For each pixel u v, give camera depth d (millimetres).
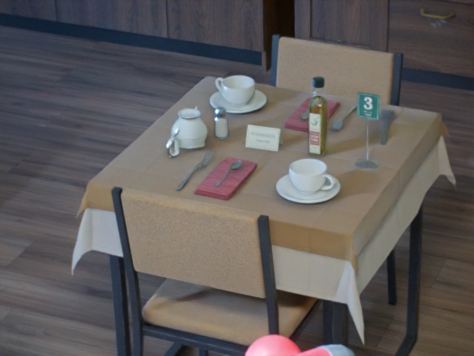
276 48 4186
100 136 5523
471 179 5146
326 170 3488
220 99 3998
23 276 4636
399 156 3693
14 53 6263
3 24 6541
